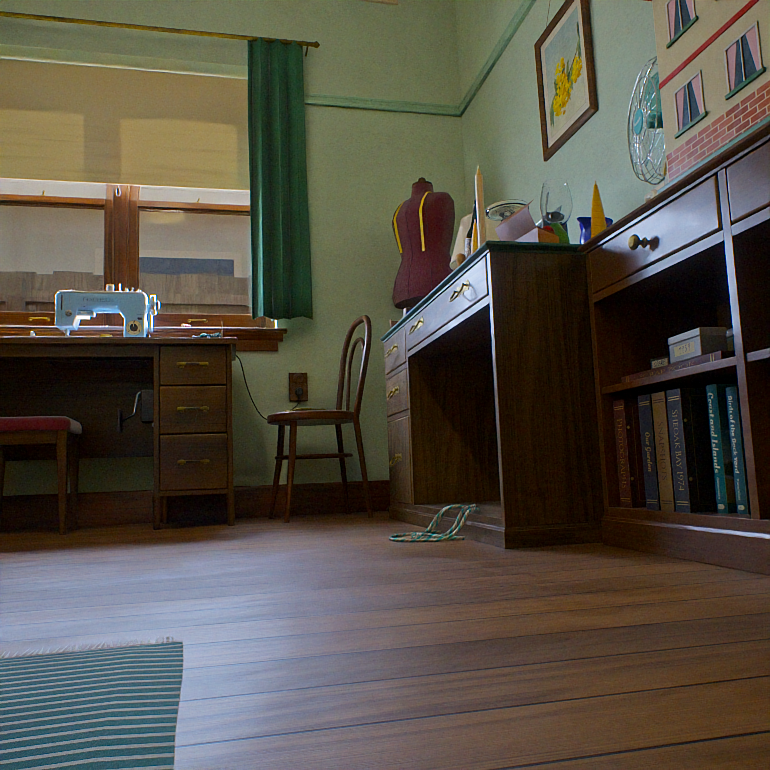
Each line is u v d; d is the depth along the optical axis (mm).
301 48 3538
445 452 2535
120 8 3434
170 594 1186
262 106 3423
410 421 2521
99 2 3415
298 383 3390
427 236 3192
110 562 1685
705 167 1273
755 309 1220
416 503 2488
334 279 3505
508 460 1685
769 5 1164
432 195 3215
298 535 2226
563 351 1753
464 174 3733
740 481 1300
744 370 1202
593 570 1271
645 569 1260
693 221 1324
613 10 2285
